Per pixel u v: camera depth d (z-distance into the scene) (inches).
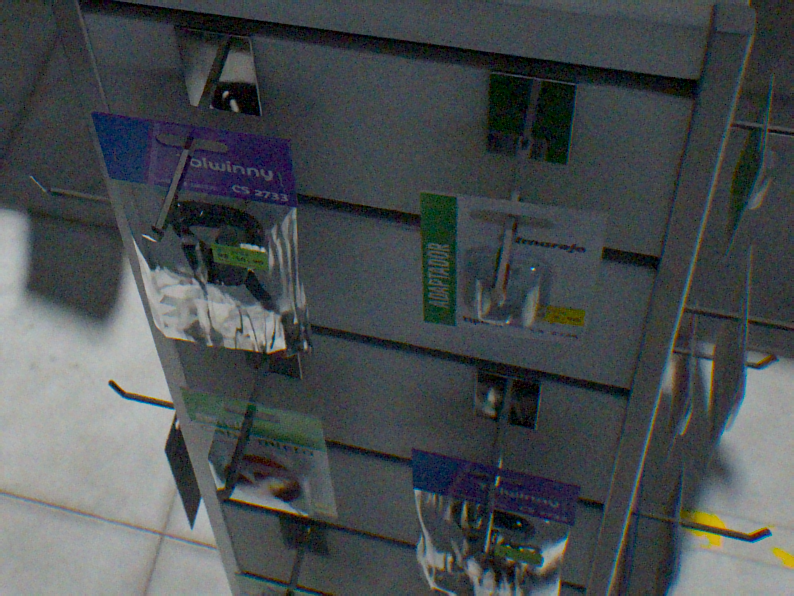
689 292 79.92
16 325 85.22
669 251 22.86
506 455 30.47
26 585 74.82
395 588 38.77
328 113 22.98
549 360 26.84
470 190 23.40
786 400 75.05
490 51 20.60
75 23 23.08
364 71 21.85
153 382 81.37
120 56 23.54
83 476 78.31
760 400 75.26
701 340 77.98
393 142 23.04
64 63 98.25
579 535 32.45
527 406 28.29
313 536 37.39
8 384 82.72
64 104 95.86
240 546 40.02
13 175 92.60
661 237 22.77
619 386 26.78
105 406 80.86
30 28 100.90
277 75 22.62
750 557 70.18
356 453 32.90
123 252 87.43
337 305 27.73
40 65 98.47
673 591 69.70
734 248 81.27
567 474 30.27
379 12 20.69
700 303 79.38
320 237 25.98
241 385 31.87
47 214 90.17
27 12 101.97
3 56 99.55
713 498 72.32
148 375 81.71
